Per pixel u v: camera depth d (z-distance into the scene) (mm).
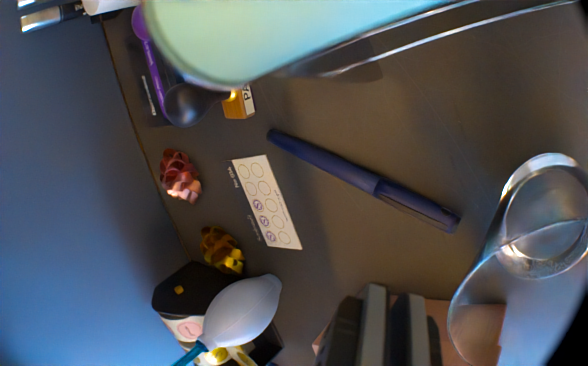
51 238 294
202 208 344
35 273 273
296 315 314
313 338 314
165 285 372
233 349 325
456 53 130
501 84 119
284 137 218
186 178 308
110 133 355
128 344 344
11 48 259
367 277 227
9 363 217
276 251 288
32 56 280
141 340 359
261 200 270
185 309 313
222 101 232
